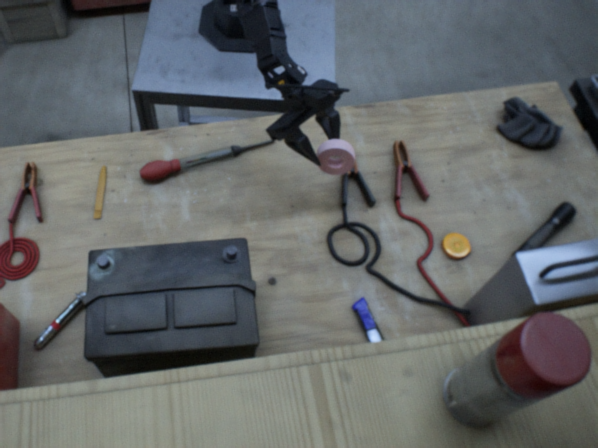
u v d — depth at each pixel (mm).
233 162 1241
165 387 647
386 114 1294
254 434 618
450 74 2477
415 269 1096
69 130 2392
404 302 1062
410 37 2601
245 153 1252
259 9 1033
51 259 1135
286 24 1475
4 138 2382
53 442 620
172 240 1147
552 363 453
